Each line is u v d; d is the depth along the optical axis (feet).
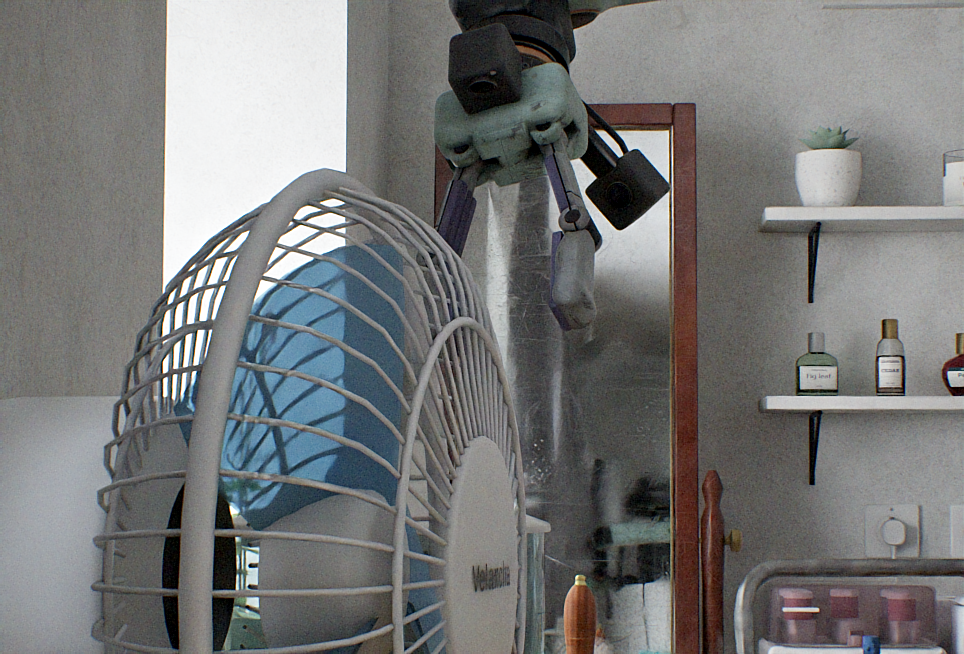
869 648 7.833
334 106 9.076
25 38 4.142
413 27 10.743
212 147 9.102
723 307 10.535
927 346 10.450
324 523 1.903
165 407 1.995
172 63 9.140
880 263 10.494
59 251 4.395
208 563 1.605
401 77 10.730
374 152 10.138
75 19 4.525
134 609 1.882
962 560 7.945
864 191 10.523
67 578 1.852
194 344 1.988
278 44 9.112
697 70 10.624
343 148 9.061
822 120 10.562
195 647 1.597
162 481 1.935
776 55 10.601
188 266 1.851
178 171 9.106
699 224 10.571
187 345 9.052
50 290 4.325
